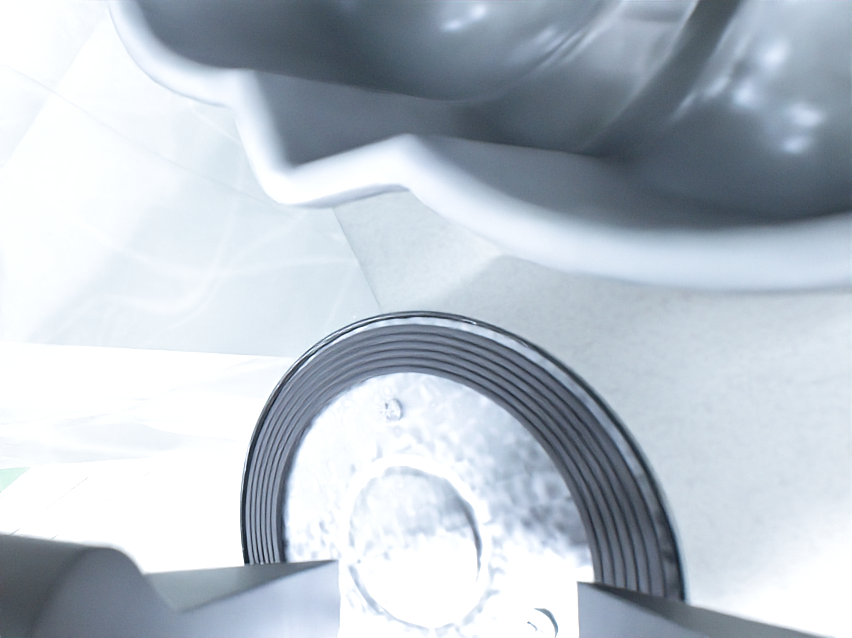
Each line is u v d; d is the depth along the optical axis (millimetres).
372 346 137
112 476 190
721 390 139
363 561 137
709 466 140
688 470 142
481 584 119
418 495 129
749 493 135
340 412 144
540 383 113
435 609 125
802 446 129
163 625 56
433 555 126
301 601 89
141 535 272
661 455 146
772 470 132
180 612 59
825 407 128
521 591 114
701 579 139
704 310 142
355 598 137
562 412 110
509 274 173
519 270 171
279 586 82
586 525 106
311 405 148
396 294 196
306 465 149
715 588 137
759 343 135
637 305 151
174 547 257
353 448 141
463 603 121
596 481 106
